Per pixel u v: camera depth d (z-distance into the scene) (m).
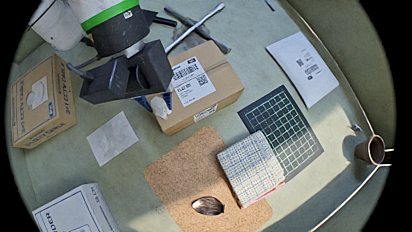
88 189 0.468
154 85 0.298
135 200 0.524
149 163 0.552
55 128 0.529
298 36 0.646
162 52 0.301
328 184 0.525
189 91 0.478
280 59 0.610
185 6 0.700
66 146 0.563
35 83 0.513
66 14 0.380
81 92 0.215
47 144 0.564
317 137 0.565
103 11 0.193
